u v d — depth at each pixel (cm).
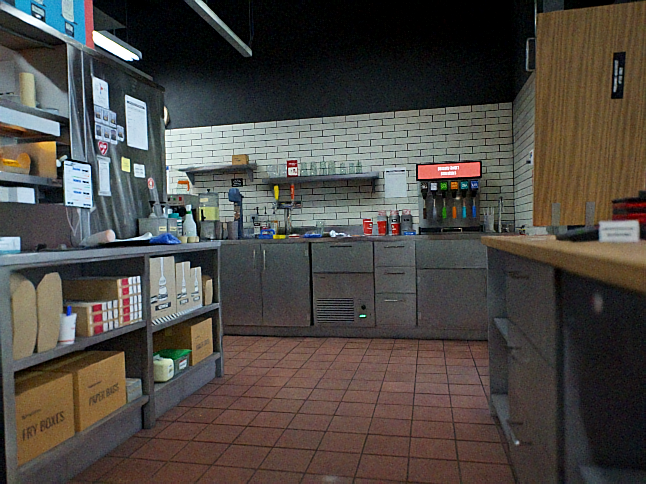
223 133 515.8
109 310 212.6
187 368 282.9
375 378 308.7
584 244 115.6
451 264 401.7
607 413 104.0
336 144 489.5
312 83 492.9
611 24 209.9
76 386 194.4
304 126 496.1
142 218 289.5
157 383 255.8
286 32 497.2
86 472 196.0
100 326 206.5
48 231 223.8
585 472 102.2
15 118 207.9
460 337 408.2
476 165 436.3
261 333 447.1
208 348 310.0
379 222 428.4
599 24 210.8
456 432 224.3
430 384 294.0
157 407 252.2
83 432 194.3
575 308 88.2
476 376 307.1
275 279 435.2
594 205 225.8
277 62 500.3
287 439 221.8
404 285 410.5
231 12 509.6
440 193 446.4
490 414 241.4
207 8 346.0
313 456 205.1
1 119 201.0
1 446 157.2
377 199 482.1
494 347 240.0
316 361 352.8
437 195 454.4
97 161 258.9
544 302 116.4
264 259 432.2
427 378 305.9
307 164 496.7
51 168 232.7
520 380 150.1
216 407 265.2
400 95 474.0
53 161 232.3
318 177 470.7
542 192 229.7
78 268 241.9
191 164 525.0
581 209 227.6
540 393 122.9
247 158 501.1
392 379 305.7
